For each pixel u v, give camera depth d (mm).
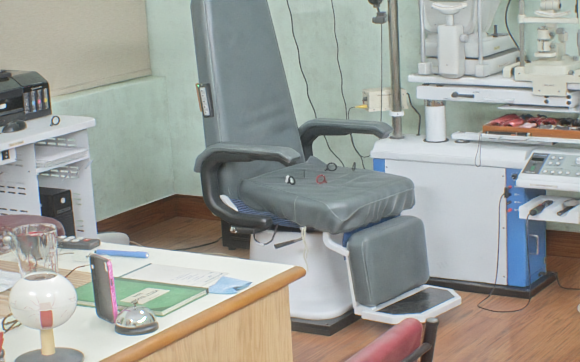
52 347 2503
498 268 5013
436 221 5092
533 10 5291
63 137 4843
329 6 5730
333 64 5791
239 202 4781
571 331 4584
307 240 4770
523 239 4936
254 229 4662
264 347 3015
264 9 4951
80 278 3040
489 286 5017
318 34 5790
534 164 4814
